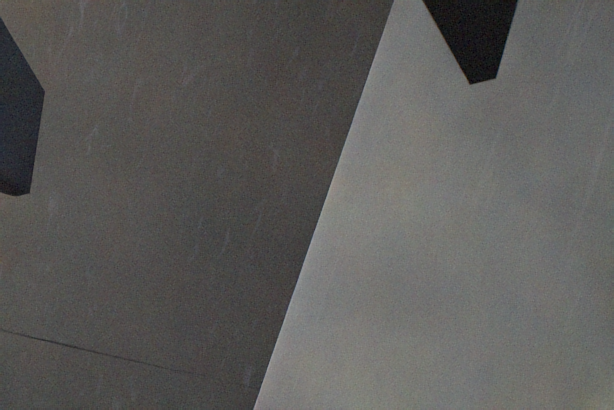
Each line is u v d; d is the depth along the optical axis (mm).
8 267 1254
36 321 1281
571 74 240
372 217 309
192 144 1262
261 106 1268
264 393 350
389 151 308
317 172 1309
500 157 258
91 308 1293
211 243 1304
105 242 1273
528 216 243
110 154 1243
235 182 1288
